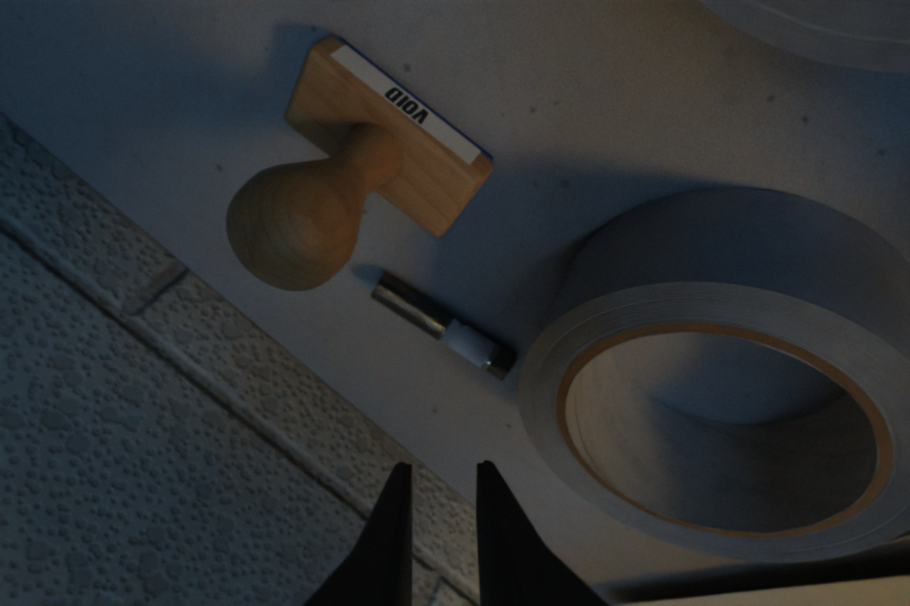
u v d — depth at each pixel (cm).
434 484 36.3
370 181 18.3
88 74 24.7
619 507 21.6
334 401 34.8
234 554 28.8
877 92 15.1
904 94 14.9
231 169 25.0
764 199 17.2
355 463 34.0
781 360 20.9
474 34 17.9
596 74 17.3
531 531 9.5
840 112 15.7
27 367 27.1
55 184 30.9
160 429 29.1
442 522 35.6
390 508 10.0
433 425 30.8
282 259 15.5
